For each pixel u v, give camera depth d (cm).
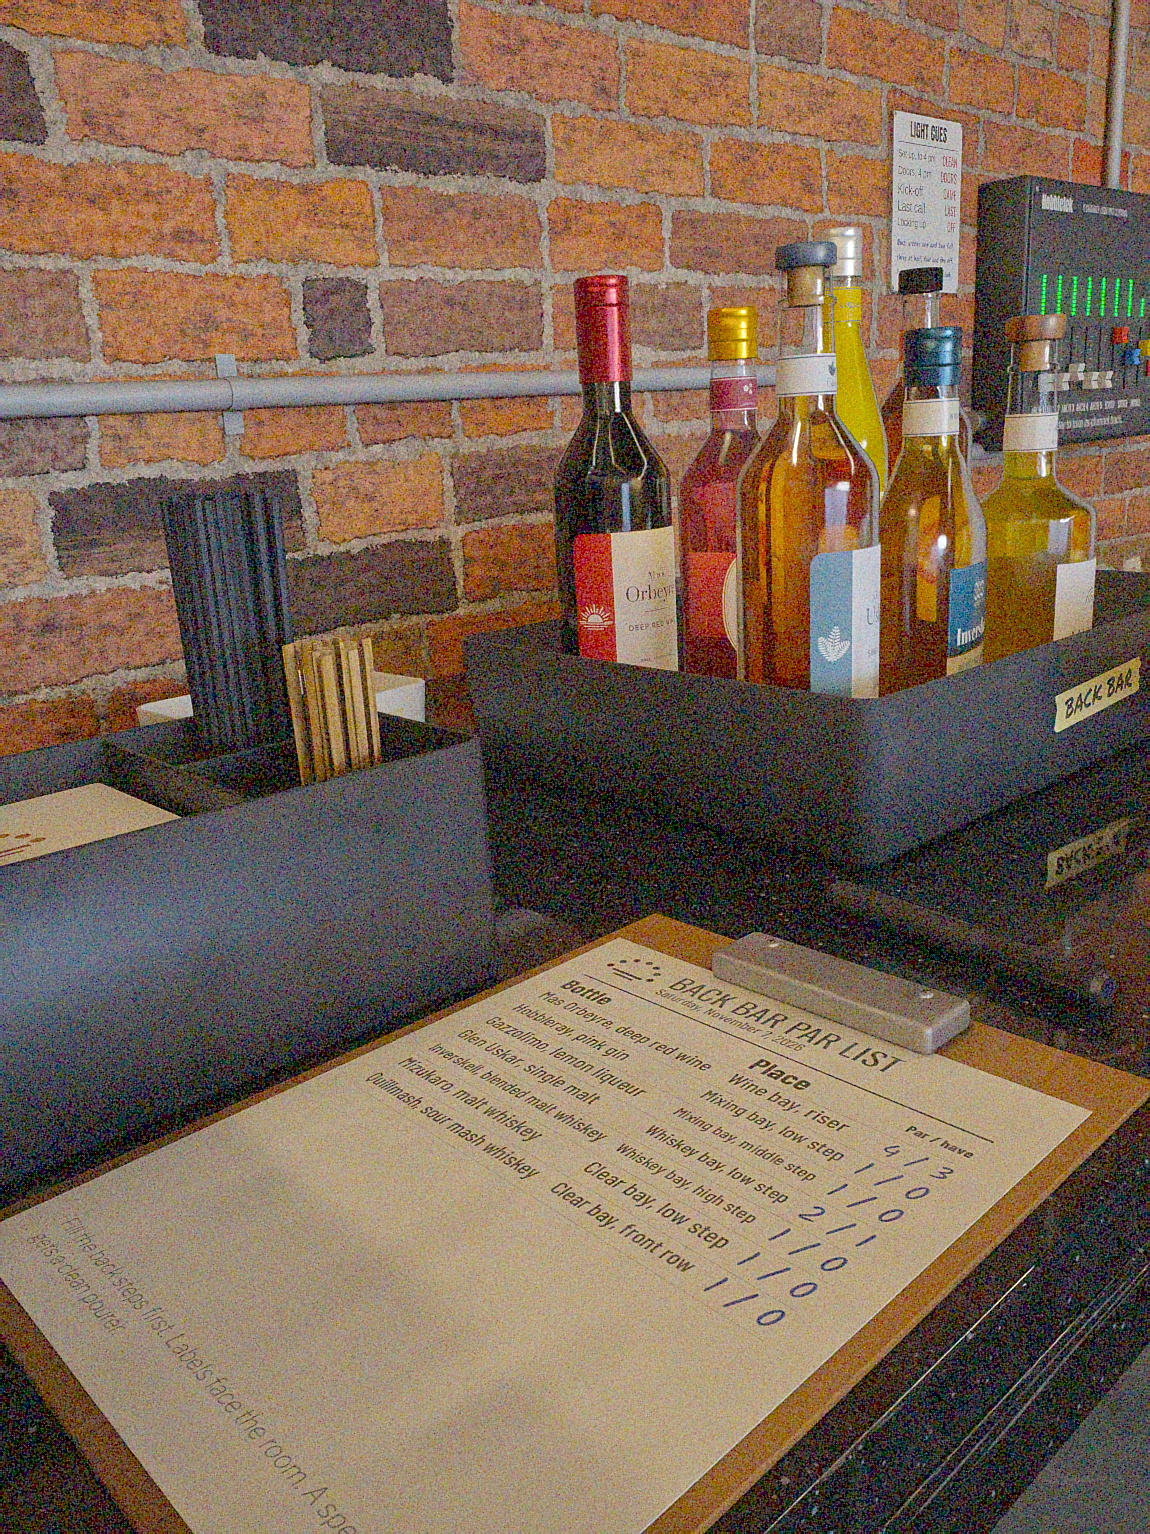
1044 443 77.6
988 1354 31.1
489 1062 43.7
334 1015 45.7
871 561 63.2
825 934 53.4
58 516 88.6
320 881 44.2
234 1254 34.2
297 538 101.8
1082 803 68.3
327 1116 40.9
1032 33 160.6
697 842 65.8
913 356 69.3
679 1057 43.3
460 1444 27.4
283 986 44.0
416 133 102.7
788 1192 35.5
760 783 63.3
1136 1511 77.7
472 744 47.9
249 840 42.0
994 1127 38.0
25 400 83.7
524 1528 25.2
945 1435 30.2
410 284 104.8
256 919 42.7
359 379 100.9
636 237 120.9
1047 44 163.4
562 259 115.3
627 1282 32.2
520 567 118.3
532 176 111.3
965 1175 35.7
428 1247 34.0
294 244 97.1
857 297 86.2
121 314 89.1
